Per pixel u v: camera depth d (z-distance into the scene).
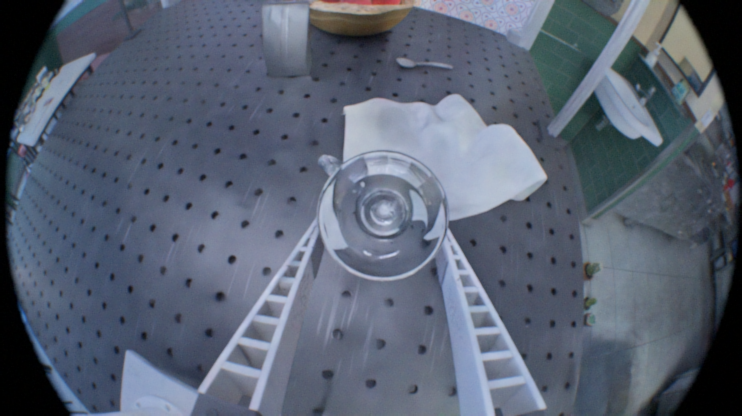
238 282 0.307
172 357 0.245
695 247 1.652
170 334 0.258
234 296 0.298
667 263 1.467
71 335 0.199
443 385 0.276
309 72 0.491
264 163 0.387
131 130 0.391
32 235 0.237
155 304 0.281
